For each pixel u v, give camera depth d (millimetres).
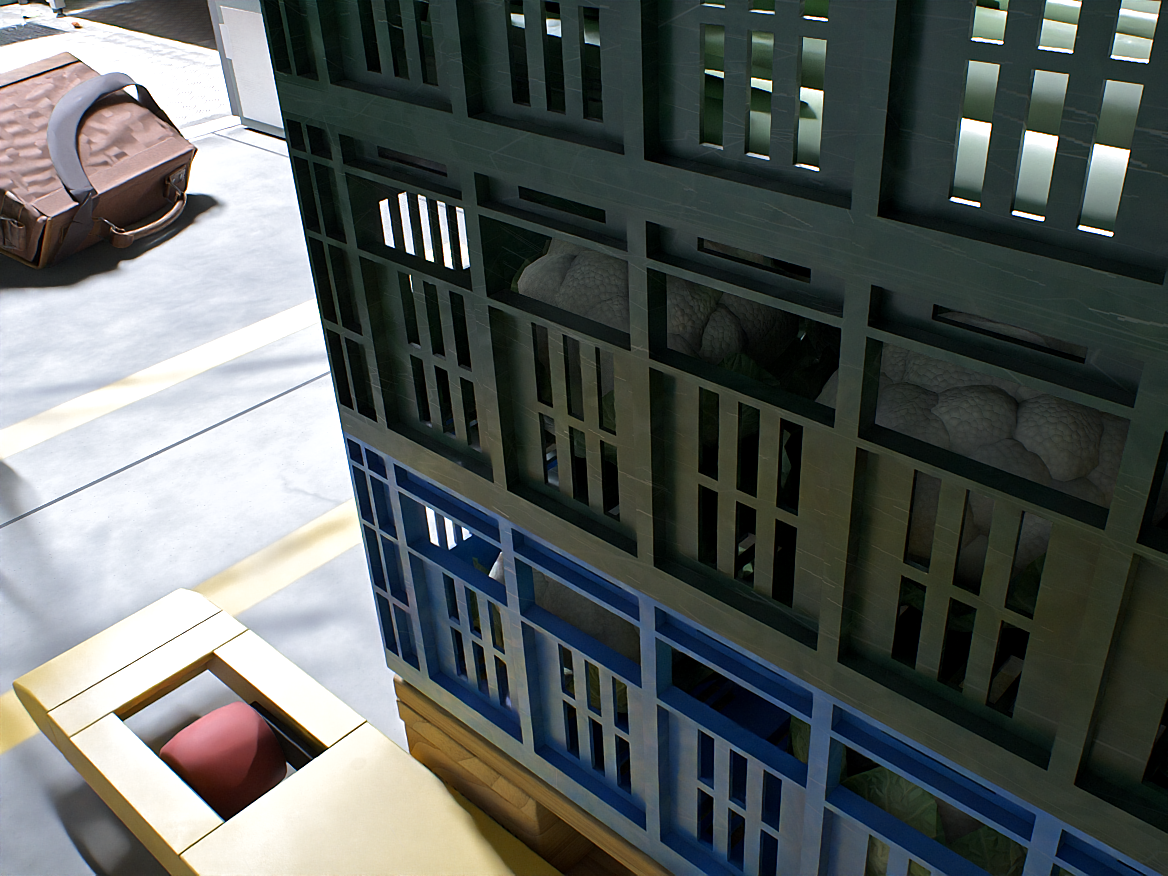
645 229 453
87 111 2001
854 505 441
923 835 508
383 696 998
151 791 811
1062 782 424
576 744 734
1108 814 416
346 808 789
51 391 1510
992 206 358
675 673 773
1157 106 312
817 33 374
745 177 415
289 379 1505
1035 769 431
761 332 598
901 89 361
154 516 1252
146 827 797
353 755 830
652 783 627
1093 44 317
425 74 524
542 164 478
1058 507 380
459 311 732
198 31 3393
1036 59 329
